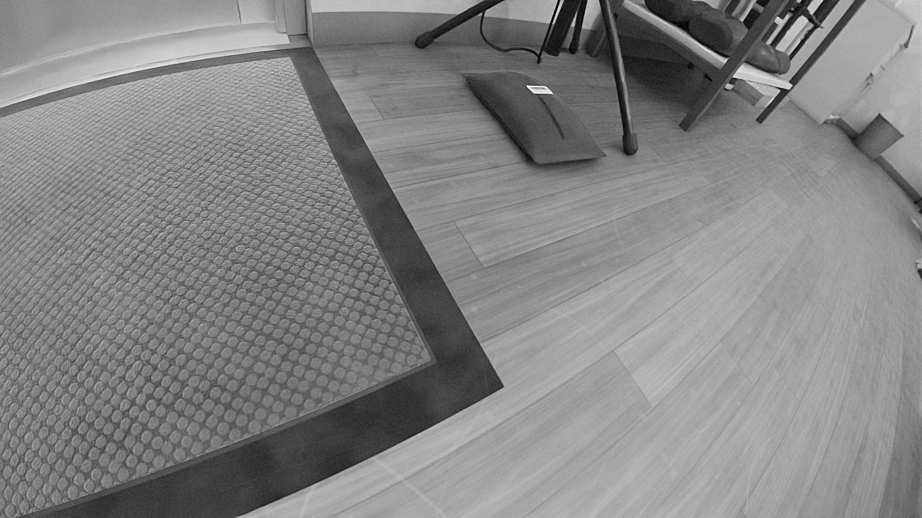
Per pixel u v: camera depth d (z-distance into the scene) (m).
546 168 0.466
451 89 0.543
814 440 0.298
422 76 0.550
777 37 0.977
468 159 0.438
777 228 0.556
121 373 0.203
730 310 0.388
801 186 0.747
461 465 0.231
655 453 0.262
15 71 0.363
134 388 0.201
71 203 0.267
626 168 0.522
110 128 0.334
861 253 0.638
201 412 0.206
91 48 0.415
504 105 0.485
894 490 0.272
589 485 0.238
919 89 1.321
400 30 0.602
